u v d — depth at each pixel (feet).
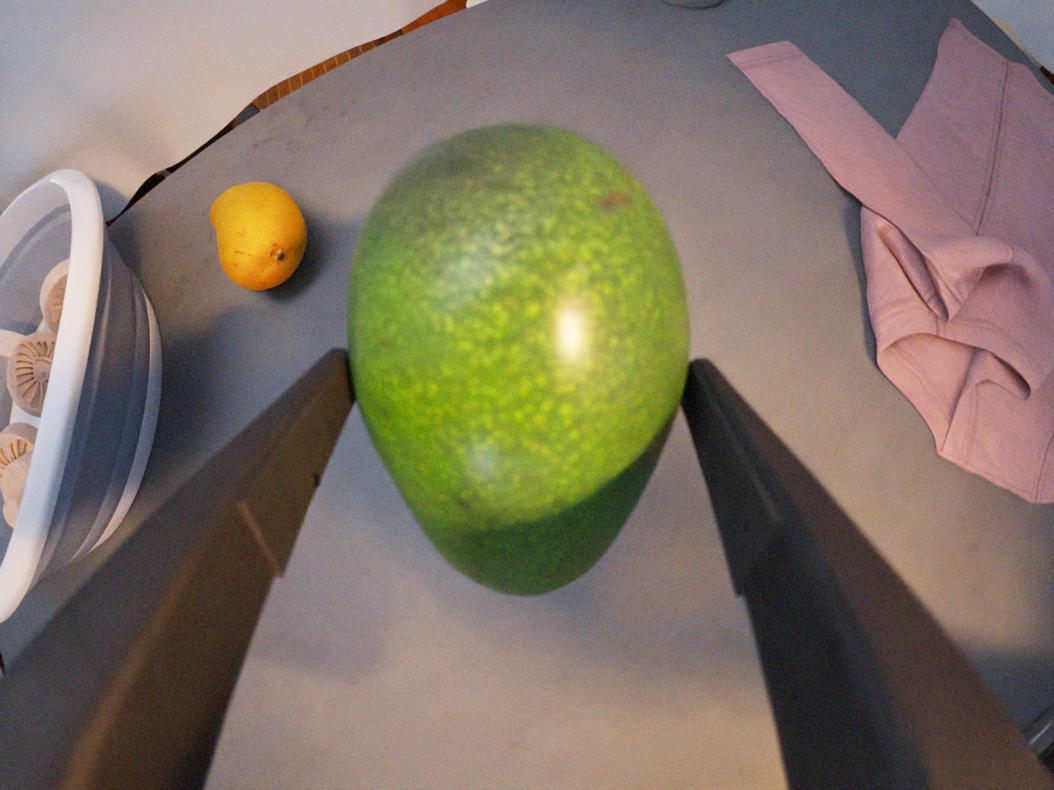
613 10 1.168
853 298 0.882
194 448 1.054
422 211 0.219
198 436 1.059
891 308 0.828
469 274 0.206
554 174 0.211
